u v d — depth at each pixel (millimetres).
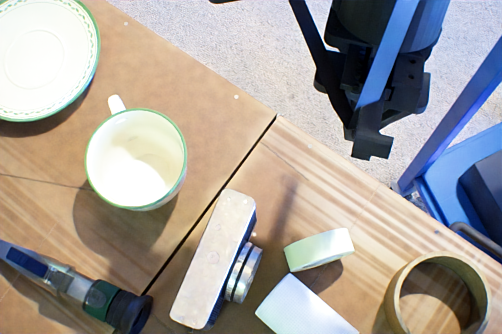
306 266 527
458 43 1390
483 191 1000
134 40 608
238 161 571
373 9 298
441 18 308
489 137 1103
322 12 1424
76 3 600
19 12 608
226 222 491
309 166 567
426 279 536
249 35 1417
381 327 527
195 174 570
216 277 479
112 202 502
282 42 1409
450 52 1385
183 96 590
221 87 590
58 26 607
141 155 569
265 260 547
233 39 1416
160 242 555
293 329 490
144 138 560
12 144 585
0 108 577
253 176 567
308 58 1396
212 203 572
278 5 1433
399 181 1202
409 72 318
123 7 1451
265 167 568
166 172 563
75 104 593
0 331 540
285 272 543
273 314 495
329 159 568
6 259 536
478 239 564
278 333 502
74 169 576
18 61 600
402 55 326
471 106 764
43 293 547
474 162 1093
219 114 583
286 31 1415
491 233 1040
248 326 533
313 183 563
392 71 326
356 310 532
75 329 538
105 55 605
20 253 534
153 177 563
